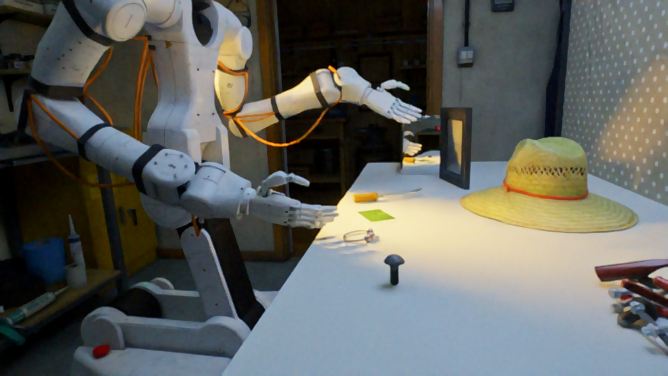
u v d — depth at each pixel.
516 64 2.114
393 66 4.312
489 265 0.644
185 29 0.877
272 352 0.440
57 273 1.888
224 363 0.993
